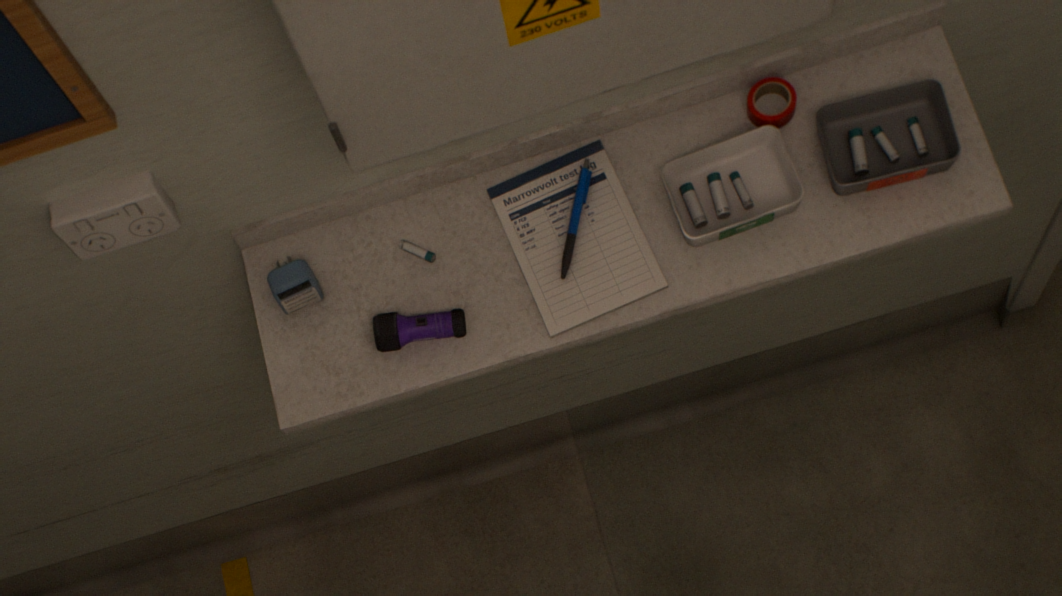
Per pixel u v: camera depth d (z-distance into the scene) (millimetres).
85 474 2092
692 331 2139
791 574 2320
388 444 2271
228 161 1440
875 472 2338
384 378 1521
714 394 2404
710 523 2366
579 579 2381
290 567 2479
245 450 2153
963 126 1476
